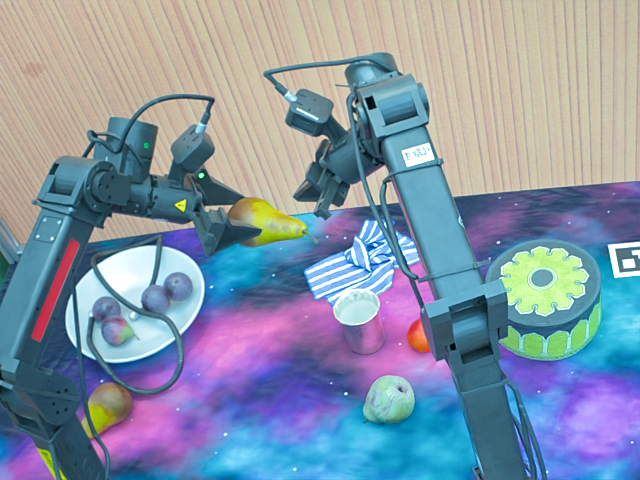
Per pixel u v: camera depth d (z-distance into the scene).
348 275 1.564
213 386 1.463
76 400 0.998
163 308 1.524
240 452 1.387
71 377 1.508
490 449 1.068
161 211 1.061
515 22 1.338
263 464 1.371
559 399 1.384
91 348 1.450
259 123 1.481
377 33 1.345
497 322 0.953
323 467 1.358
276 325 1.521
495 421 1.047
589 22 1.341
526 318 1.366
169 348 1.519
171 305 1.557
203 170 1.128
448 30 1.346
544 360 1.426
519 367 1.423
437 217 0.911
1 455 1.432
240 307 1.553
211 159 1.541
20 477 1.404
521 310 1.373
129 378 1.492
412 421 1.387
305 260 1.598
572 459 1.324
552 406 1.378
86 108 1.423
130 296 1.581
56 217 0.940
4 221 1.624
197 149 1.026
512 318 1.371
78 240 0.959
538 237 1.572
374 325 1.417
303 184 1.093
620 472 1.305
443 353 0.972
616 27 1.350
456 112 1.485
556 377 1.406
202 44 1.339
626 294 1.484
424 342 1.423
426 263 0.911
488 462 1.078
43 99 1.398
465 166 1.588
